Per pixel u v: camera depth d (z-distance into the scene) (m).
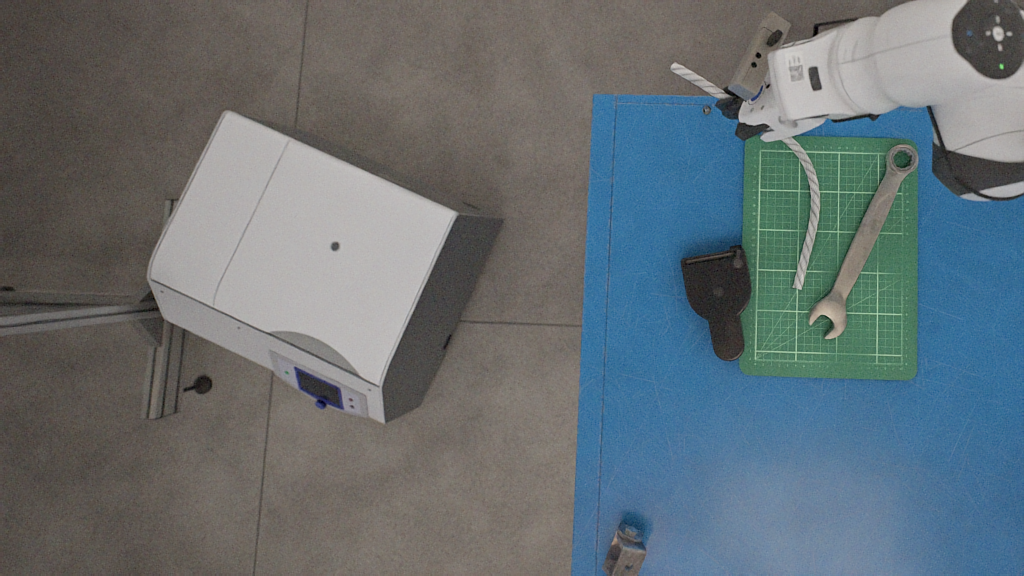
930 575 0.790
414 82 1.905
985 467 0.801
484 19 1.919
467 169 1.875
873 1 1.891
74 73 1.939
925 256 0.829
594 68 1.894
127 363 1.846
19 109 1.932
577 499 0.811
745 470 0.809
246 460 1.809
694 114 0.856
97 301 1.695
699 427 0.816
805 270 0.818
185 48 1.937
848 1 1.893
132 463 1.818
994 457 0.802
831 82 0.588
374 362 1.484
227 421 1.822
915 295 0.821
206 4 1.949
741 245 0.837
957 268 0.826
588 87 1.889
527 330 1.824
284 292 1.504
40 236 1.891
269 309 1.502
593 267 0.839
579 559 0.803
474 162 1.876
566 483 1.779
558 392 1.804
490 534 1.771
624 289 0.835
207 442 1.817
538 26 1.912
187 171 1.898
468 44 1.912
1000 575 0.788
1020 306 0.819
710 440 0.814
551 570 1.757
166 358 1.688
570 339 1.818
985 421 0.806
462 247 1.618
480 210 1.780
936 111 0.600
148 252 1.877
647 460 0.813
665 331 0.829
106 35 1.948
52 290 1.874
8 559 1.801
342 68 1.916
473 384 1.813
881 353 0.815
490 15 1.919
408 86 1.905
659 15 1.904
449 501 1.783
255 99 1.914
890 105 0.578
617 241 0.842
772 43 0.657
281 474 1.803
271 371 1.833
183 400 1.831
